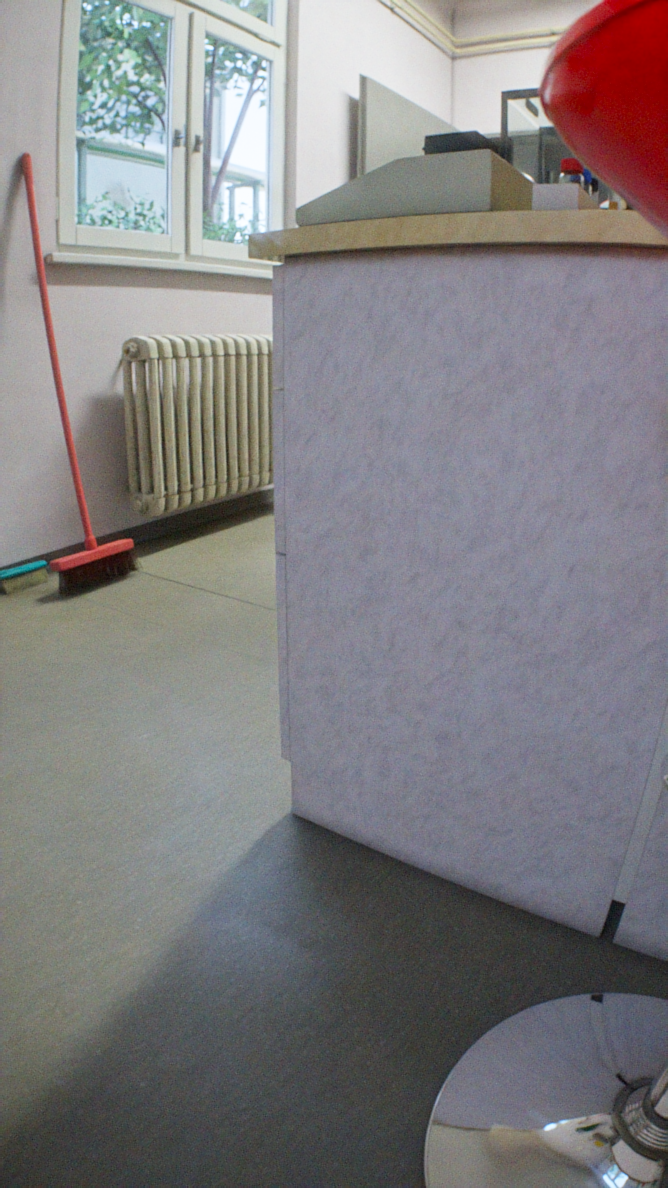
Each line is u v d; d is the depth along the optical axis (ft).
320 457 2.575
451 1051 2.036
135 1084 1.866
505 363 2.071
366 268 2.229
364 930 2.582
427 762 2.722
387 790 2.891
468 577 2.375
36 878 2.748
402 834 2.921
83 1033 2.033
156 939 2.488
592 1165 1.463
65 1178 1.510
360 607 2.680
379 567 2.574
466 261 2.031
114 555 6.345
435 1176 1.575
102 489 7.097
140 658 4.884
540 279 1.923
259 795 3.424
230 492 7.957
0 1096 1.739
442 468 2.307
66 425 5.877
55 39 5.053
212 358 7.791
